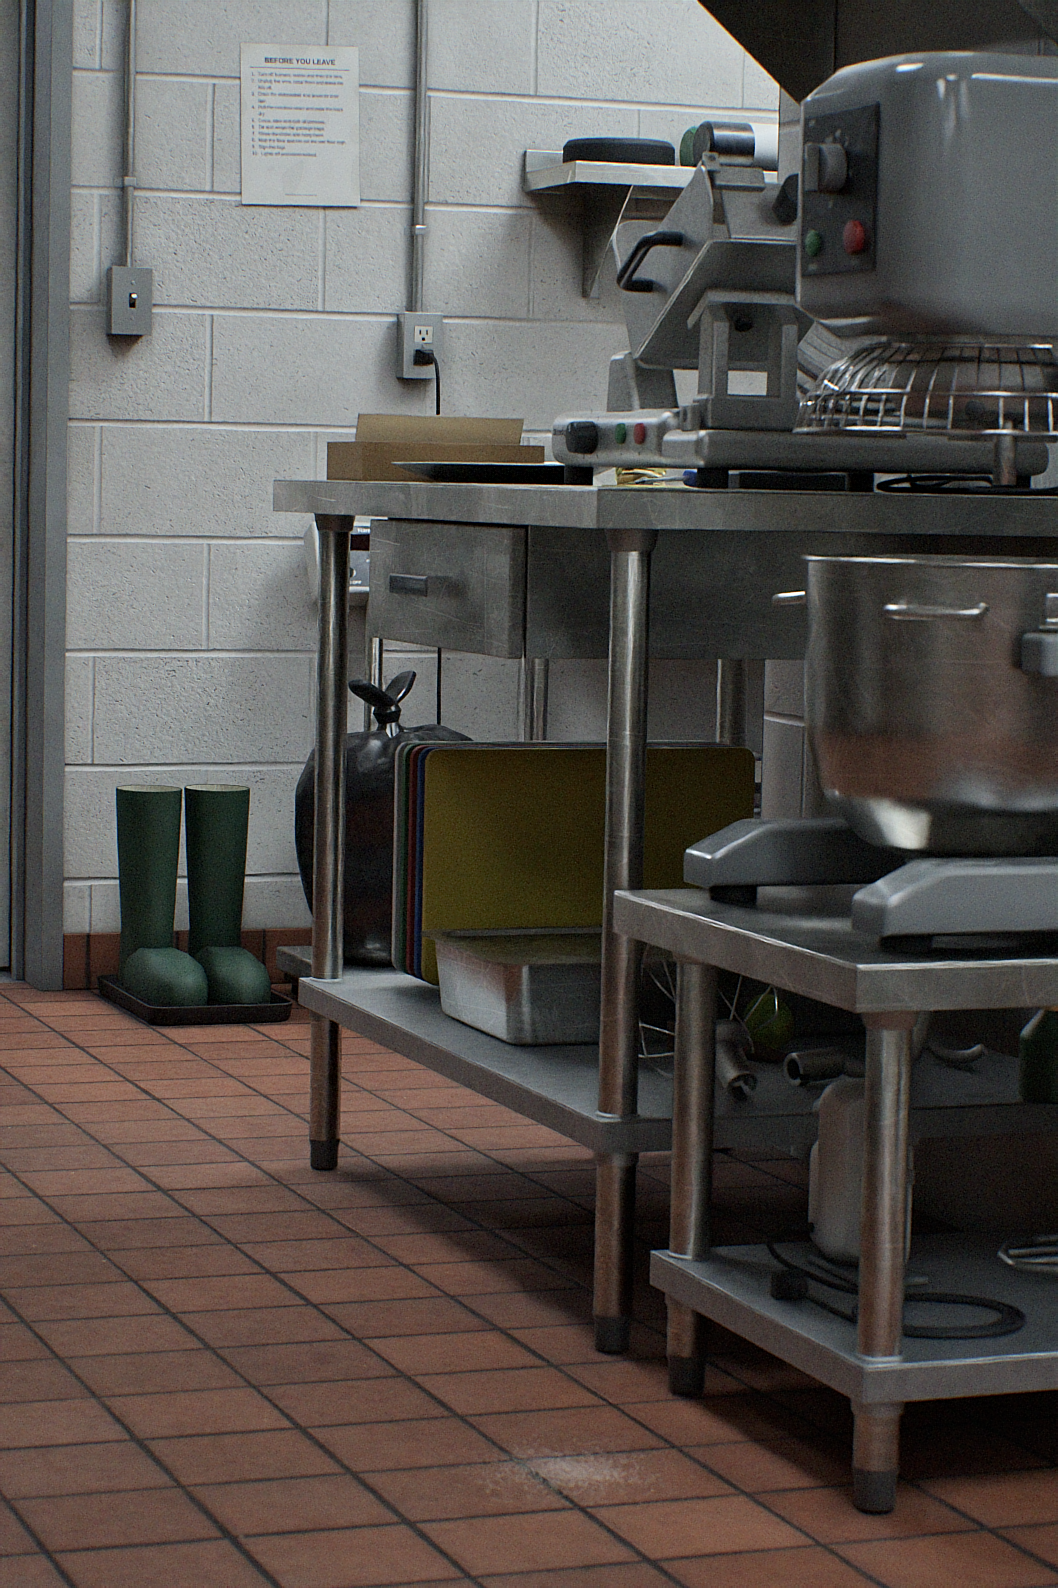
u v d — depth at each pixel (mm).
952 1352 3169
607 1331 3710
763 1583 2942
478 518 3896
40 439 6176
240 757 6320
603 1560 2996
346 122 6279
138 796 6031
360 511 4290
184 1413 3438
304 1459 3286
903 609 3178
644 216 6493
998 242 3174
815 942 3178
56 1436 3345
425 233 6327
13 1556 2969
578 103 6428
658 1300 3962
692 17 6489
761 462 3753
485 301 6401
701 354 3777
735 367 3929
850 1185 3453
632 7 6447
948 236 3159
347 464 4551
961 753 3215
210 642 6282
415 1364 3651
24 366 6250
